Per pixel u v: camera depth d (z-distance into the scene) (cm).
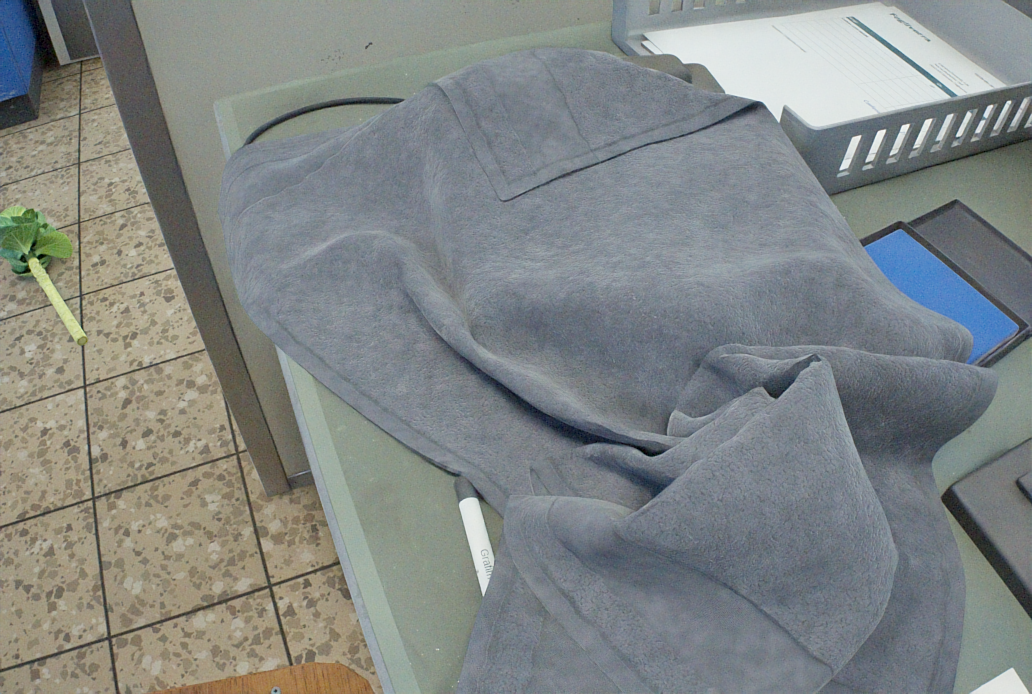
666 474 32.1
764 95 59.0
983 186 53.9
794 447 28.8
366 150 49.7
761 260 38.6
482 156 45.9
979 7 64.8
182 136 73.9
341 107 57.7
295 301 43.8
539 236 43.4
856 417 35.3
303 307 43.6
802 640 29.2
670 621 31.6
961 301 43.6
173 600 108.6
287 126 56.0
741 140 45.7
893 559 29.4
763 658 29.6
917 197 52.5
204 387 134.7
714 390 35.7
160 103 70.5
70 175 175.7
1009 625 31.9
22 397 131.9
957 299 43.7
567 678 30.2
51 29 201.5
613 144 46.5
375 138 49.6
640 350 37.2
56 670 100.3
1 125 189.2
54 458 123.7
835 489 28.4
